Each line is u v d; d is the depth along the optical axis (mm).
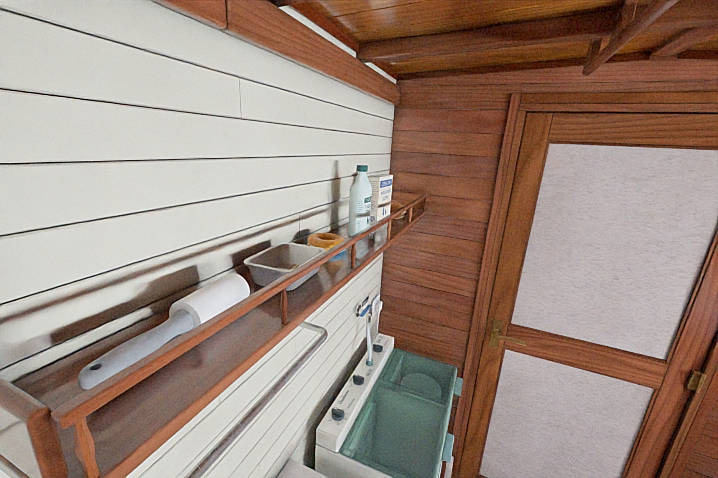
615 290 1211
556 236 1244
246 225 631
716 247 1060
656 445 1278
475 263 1381
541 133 1172
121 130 398
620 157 1107
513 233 1293
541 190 1226
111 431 288
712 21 663
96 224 389
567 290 1276
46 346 362
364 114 1078
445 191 1357
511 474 1578
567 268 1256
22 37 307
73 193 363
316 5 695
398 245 1503
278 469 914
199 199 520
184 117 474
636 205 1123
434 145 1329
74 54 345
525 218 1262
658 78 1013
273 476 894
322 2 681
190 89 475
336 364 1205
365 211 899
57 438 234
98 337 412
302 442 1034
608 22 715
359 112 1039
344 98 928
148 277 461
